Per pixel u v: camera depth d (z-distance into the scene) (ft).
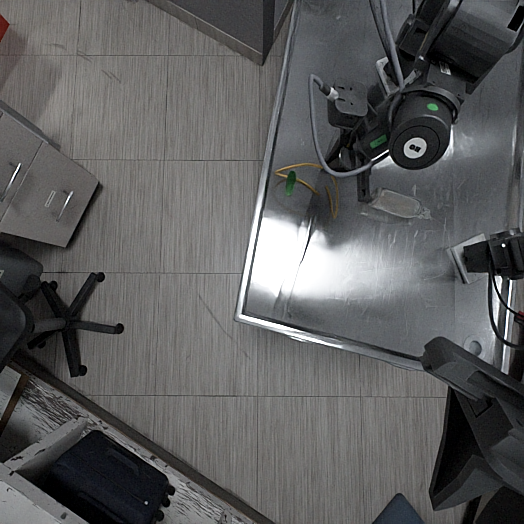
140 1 5.344
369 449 4.561
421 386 4.655
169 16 5.313
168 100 5.149
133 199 4.969
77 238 4.902
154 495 3.609
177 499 4.003
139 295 4.805
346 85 1.091
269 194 1.985
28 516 2.692
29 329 2.940
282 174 1.935
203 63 5.219
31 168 3.488
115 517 3.233
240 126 5.099
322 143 2.018
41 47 5.254
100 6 5.334
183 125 5.102
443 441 0.554
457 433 0.542
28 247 4.888
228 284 4.822
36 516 2.692
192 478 4.320
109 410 4.624
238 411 4.620
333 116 1.096
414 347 1.883
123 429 4.443
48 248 4.886
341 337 1.888
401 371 4.679
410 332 1.892
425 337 1.889
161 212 4.946
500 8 0.775
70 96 5.158
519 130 2.010
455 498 0.501
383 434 4.583
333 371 4.680
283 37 5.268
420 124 0.896
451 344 0.428
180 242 4.894
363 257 1.941
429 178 1.993
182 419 4.609
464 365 0.413
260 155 5.045
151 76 5.195
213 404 4.631
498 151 2.012
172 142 5.071
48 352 4.715
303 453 4.556
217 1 4.495
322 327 1.897
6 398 4.127
